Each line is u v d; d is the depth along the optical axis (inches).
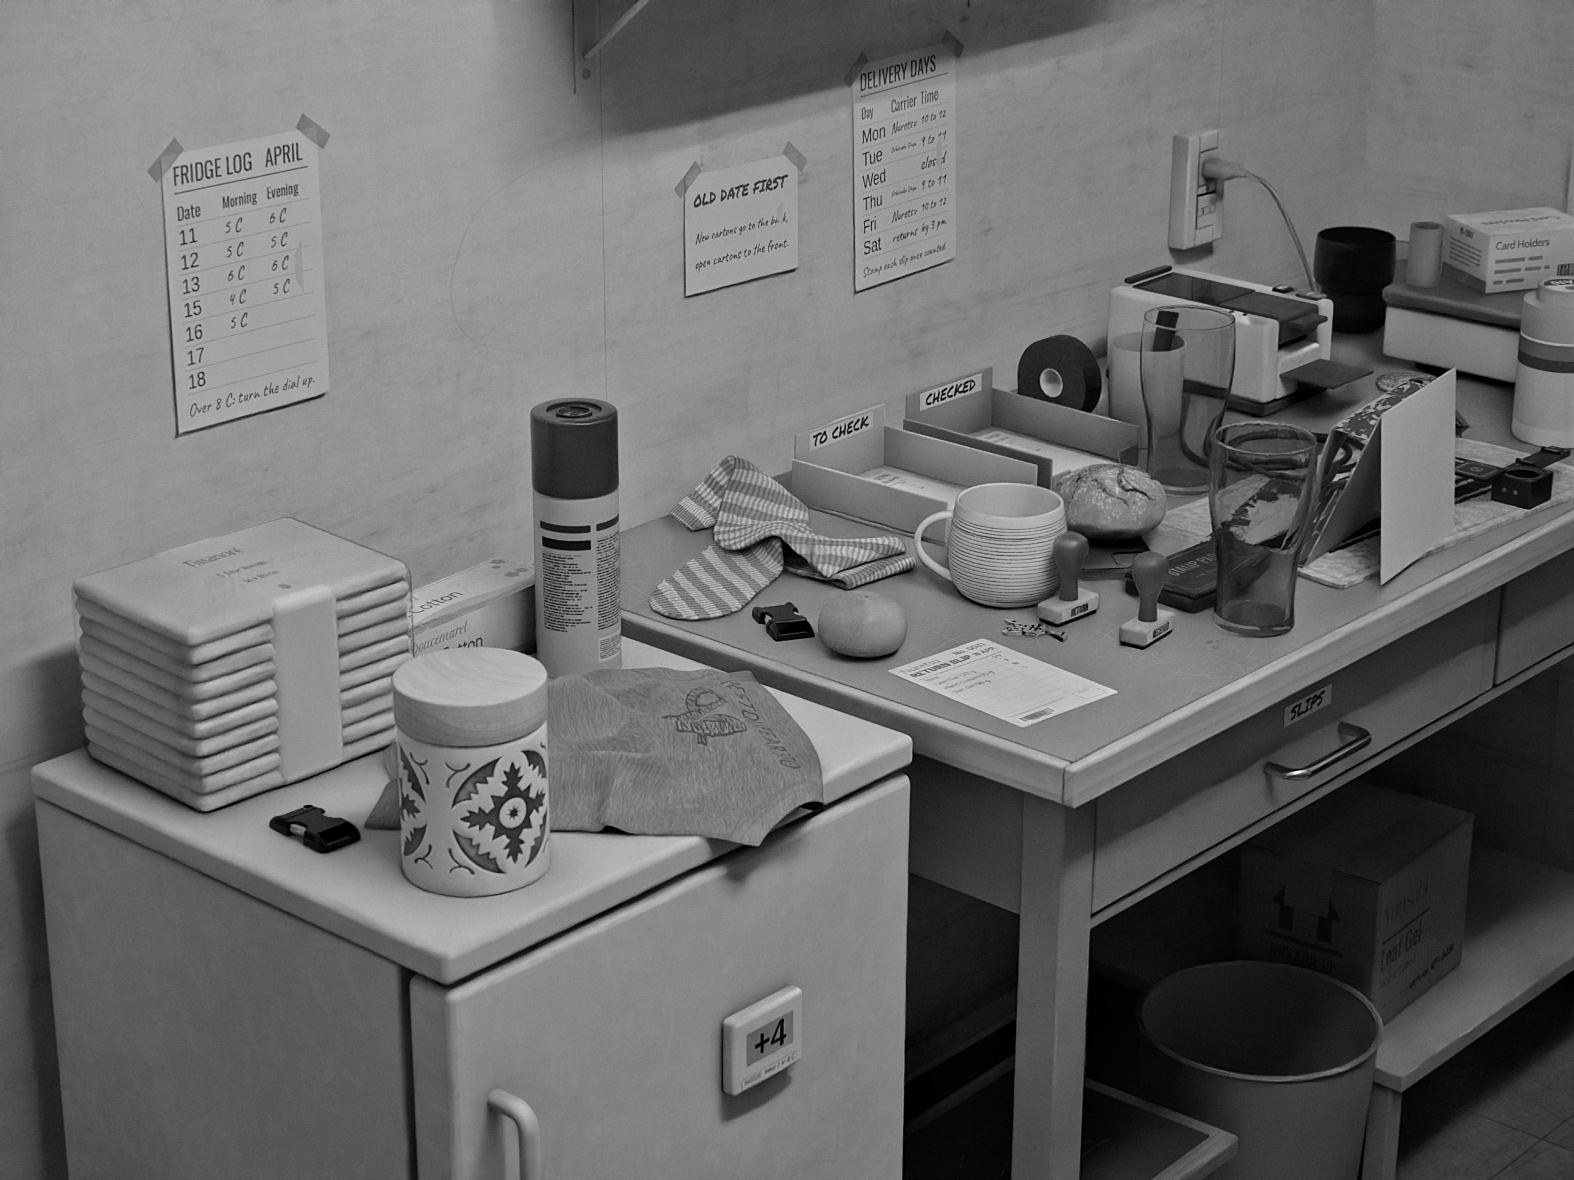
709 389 111.81
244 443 96.25
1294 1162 117.85
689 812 87.93
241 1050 87.72
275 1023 86.25
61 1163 97.78
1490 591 110.81
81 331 90.64
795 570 105.53
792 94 111.31
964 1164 112.81
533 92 101.80
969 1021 129.73
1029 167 122.82
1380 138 140.71
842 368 117.16
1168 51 127.97
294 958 84.81
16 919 94.10
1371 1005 121.21
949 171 118.92
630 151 105.84
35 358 89.66
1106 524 106.66
